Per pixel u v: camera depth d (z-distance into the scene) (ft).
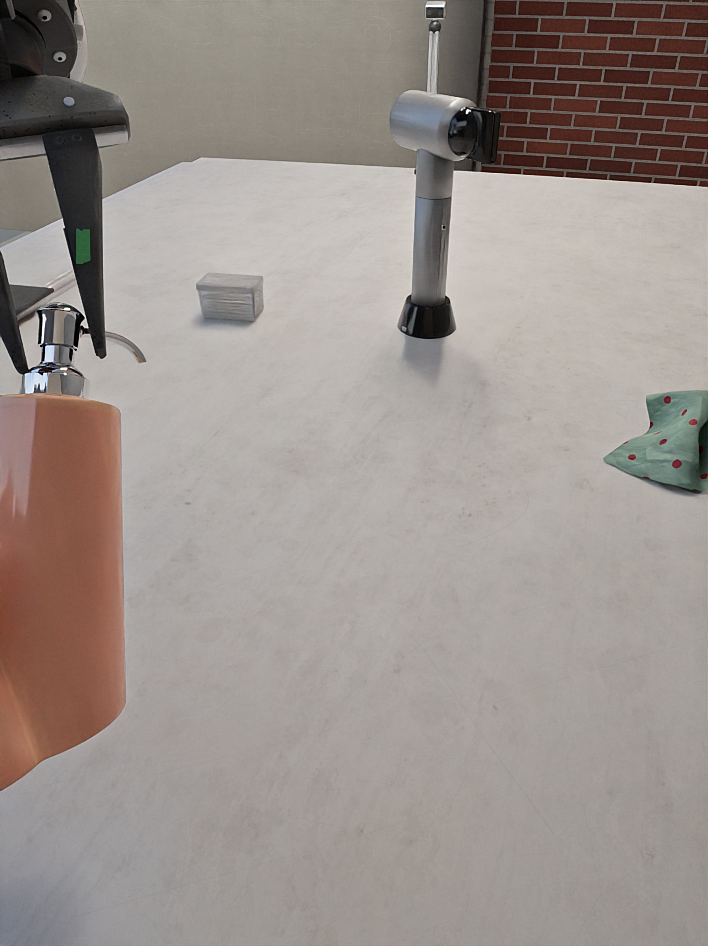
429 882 1.201
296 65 9.661
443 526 1.991
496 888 1.193
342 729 1.452
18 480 1.041
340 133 10.028
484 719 1.471
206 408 2.534
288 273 3.689
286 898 1.180
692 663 1.589
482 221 4.488
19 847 1.246
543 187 5.240
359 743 1.425
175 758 1.396
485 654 1.614
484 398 2.594
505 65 10.145
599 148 10.443
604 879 1.203
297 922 1.149
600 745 1.419
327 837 1.266
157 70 10.167
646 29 9.461
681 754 1.401
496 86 10.330
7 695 0.977
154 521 2.008
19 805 1.311
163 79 10.219
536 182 5.370
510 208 4.748
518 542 1.934
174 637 1.655
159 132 10.685
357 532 1.969
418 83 9.404
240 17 9.490
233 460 2.262
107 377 2.732
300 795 1.333
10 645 1.007
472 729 1.452
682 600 1.752
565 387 2.665
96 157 1.228
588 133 10.368
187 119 10.465
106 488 1.117
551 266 3.787
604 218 4.563
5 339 1.138
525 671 1.574
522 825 1.284
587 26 9.618
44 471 1.050
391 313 3.248
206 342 2.992
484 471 2.212
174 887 1.193
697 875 1.206
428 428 2.422
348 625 1.687
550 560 1.874
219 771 1.373
